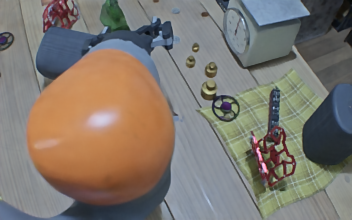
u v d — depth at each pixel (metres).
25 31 0.767
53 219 0.284
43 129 0.227
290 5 0.620
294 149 0.636
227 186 0.597
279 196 0.588
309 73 0.731
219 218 0.568
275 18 0.599
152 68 0.349
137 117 0.237
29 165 0.599
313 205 0.581
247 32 0.643
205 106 0.677
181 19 0.793
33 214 0.553
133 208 0.303
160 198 0.320
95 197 0.254
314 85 0.715
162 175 0.288
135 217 0.306
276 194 0.589
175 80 0.705
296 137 0.649
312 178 0.606
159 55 0.736
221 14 0.807
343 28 1.805
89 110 0.226
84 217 0.300
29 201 0.565
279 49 0.705
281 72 0.728
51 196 0.573
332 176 0.608
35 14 0.791
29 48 0.743
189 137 0.643
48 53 0.605
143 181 0.257
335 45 1.758
